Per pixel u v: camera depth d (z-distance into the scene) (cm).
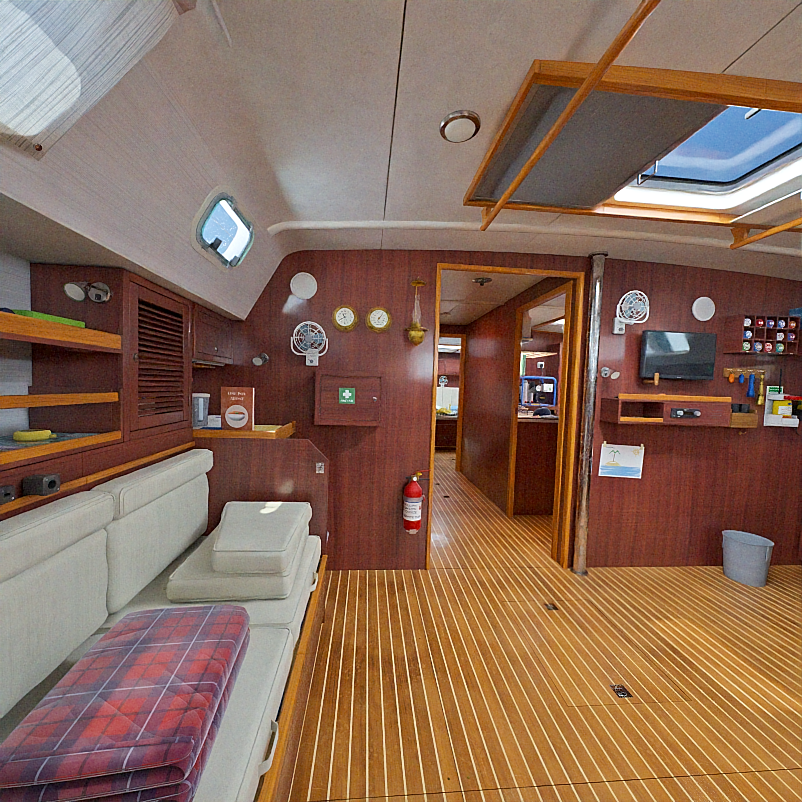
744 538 238.8
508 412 336.3
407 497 214.2
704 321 236.6
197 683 71.1
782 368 243.4
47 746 58.2
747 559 222.2
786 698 139.9
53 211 81.6
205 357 175.4
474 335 451.8
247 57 87.4
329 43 84.8
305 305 213.9
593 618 185.3
